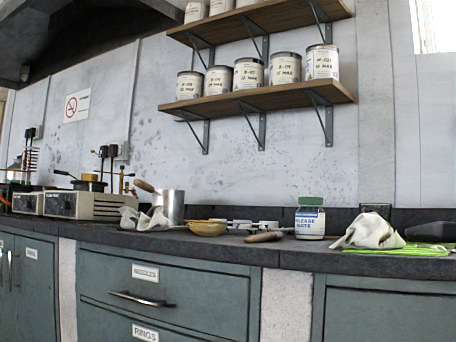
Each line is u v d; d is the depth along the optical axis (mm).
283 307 696
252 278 734
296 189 1374
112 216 1386
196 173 1608
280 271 706
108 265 947
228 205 1475
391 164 1204
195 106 1416
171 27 1778
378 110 1240
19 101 2618
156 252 826
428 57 1173
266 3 1268
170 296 830
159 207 1138
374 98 1250
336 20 1350
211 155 1577
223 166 1541
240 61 1339
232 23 1408
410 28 1208
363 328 614
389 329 592
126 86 1907
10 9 1487
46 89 2354
